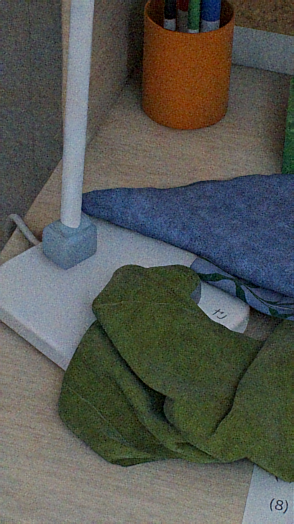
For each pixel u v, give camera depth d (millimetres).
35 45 1345
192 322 904
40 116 1401
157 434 852
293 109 1135
